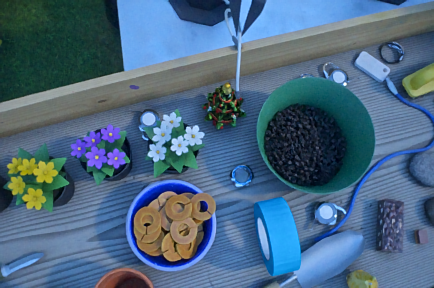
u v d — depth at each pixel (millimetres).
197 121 840
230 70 821
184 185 734
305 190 719
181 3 1031
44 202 684
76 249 763
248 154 826
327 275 756
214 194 802
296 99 819
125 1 1036
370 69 877
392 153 841
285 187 812
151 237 699
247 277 764
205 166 816
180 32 1019
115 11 1579
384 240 762
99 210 784
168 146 730
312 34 769
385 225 770
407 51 906
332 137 840
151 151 676
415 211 811
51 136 818
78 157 669
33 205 656
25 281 743
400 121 860
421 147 847
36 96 712
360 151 772
